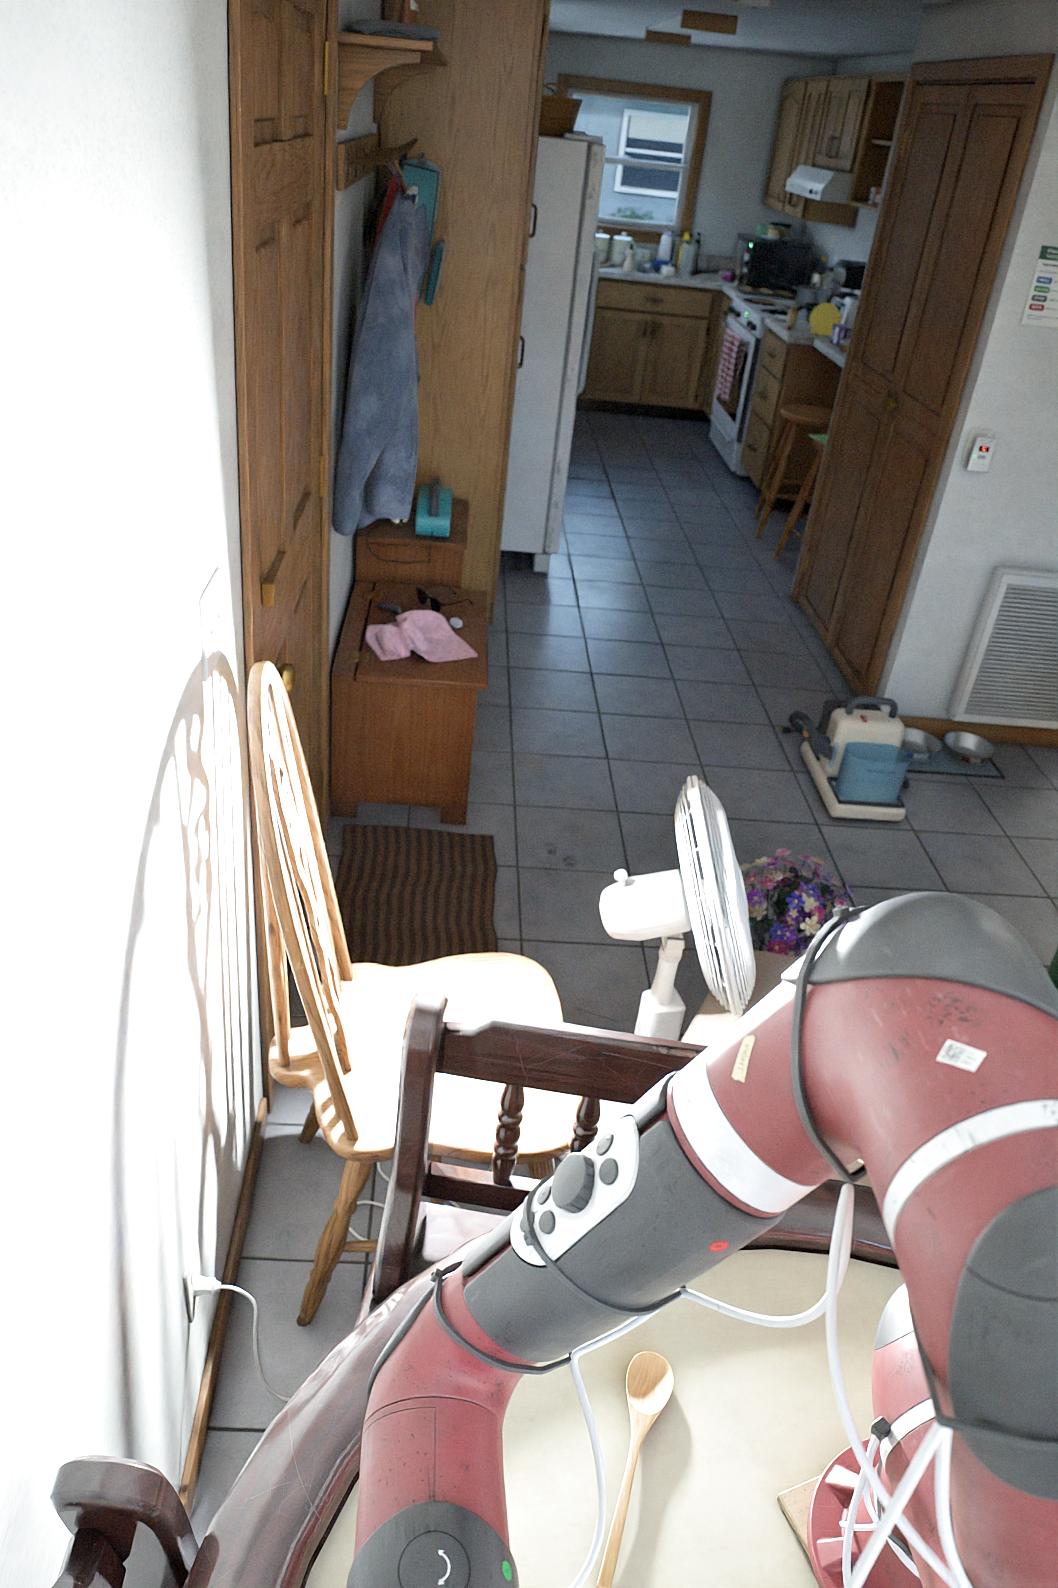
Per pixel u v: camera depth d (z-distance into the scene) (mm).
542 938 2783
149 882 1203
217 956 1629
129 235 962
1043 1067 424
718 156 7194
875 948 497
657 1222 559
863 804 3357
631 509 5799
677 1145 555
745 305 6310
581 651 4245
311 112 1997
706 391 7440
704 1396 1060
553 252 4172
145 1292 1285
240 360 1454
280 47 1639
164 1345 1403
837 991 504
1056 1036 445
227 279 1373
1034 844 3382
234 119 1302
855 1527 894
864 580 4104
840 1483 971
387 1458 613
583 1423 1027
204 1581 855
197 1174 1569
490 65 3118
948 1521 431
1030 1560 426
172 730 1263
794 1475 1002
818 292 6369
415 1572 549
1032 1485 394
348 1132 1630
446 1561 555
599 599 4705
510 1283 613
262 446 1762
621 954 2760
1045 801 3615
